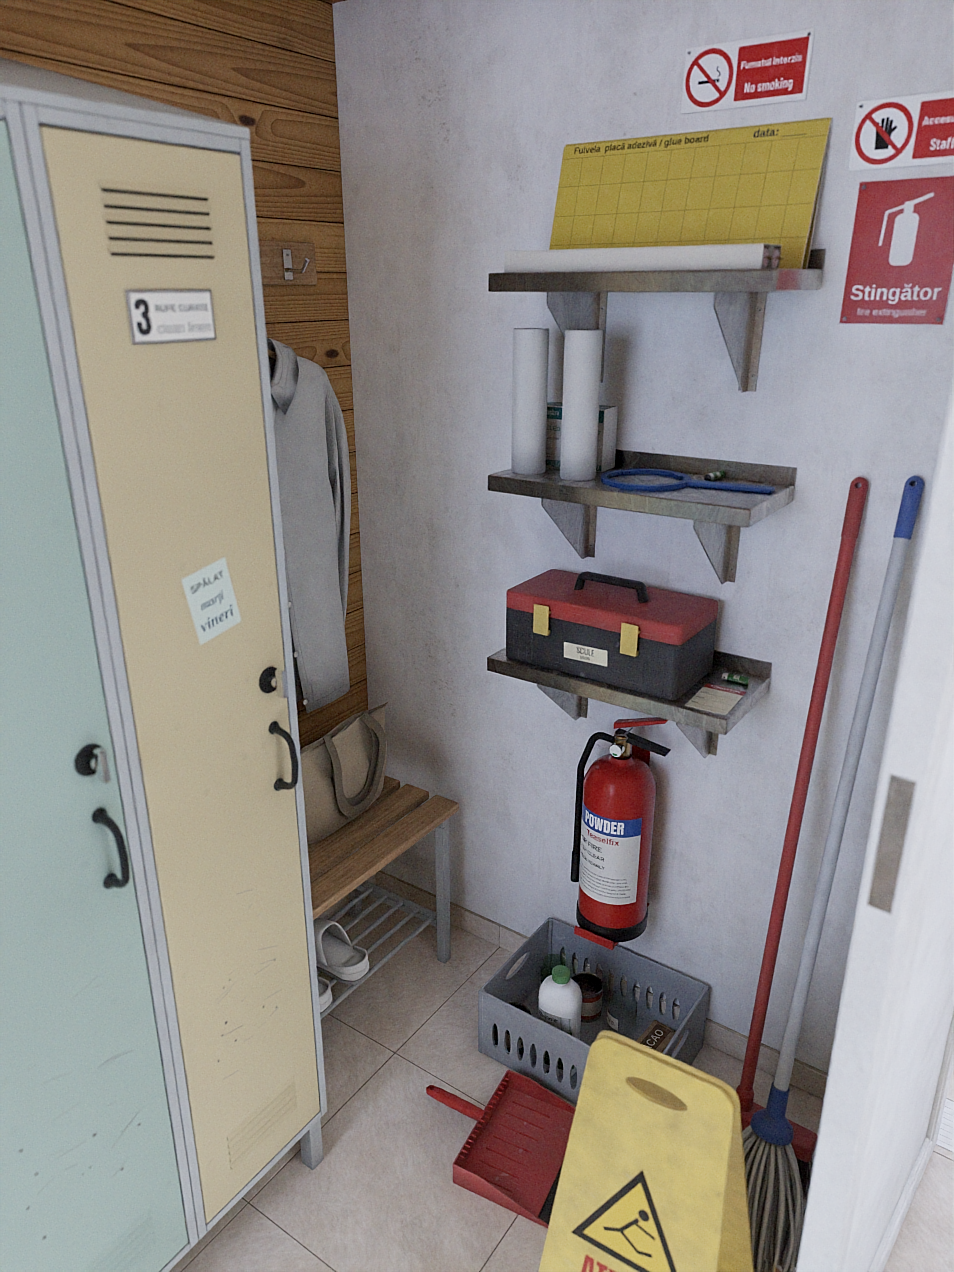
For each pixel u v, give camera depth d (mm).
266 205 1781
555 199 1671
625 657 1634
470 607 2072
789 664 1677
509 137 1687
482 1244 1632
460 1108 1832
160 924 1302
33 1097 1188
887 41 1322
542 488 1611
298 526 1951
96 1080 1267
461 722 2195
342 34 1825
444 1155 1794
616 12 1518
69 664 1098
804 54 1381
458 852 2336
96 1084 1269
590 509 1813
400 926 2230
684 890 1964
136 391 1096
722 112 1470
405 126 1804
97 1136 1290
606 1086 1287
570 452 1601
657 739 1889
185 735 1267
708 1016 2029
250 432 1250
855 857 1716
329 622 2057
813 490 1560
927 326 1394
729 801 1835
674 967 2043
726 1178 1210
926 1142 1739
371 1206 1698
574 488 1574
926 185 1340
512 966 2070
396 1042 2056
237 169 1149
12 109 923
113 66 1484
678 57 1484
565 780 2063
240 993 1472
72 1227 1289
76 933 1188
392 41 1766
